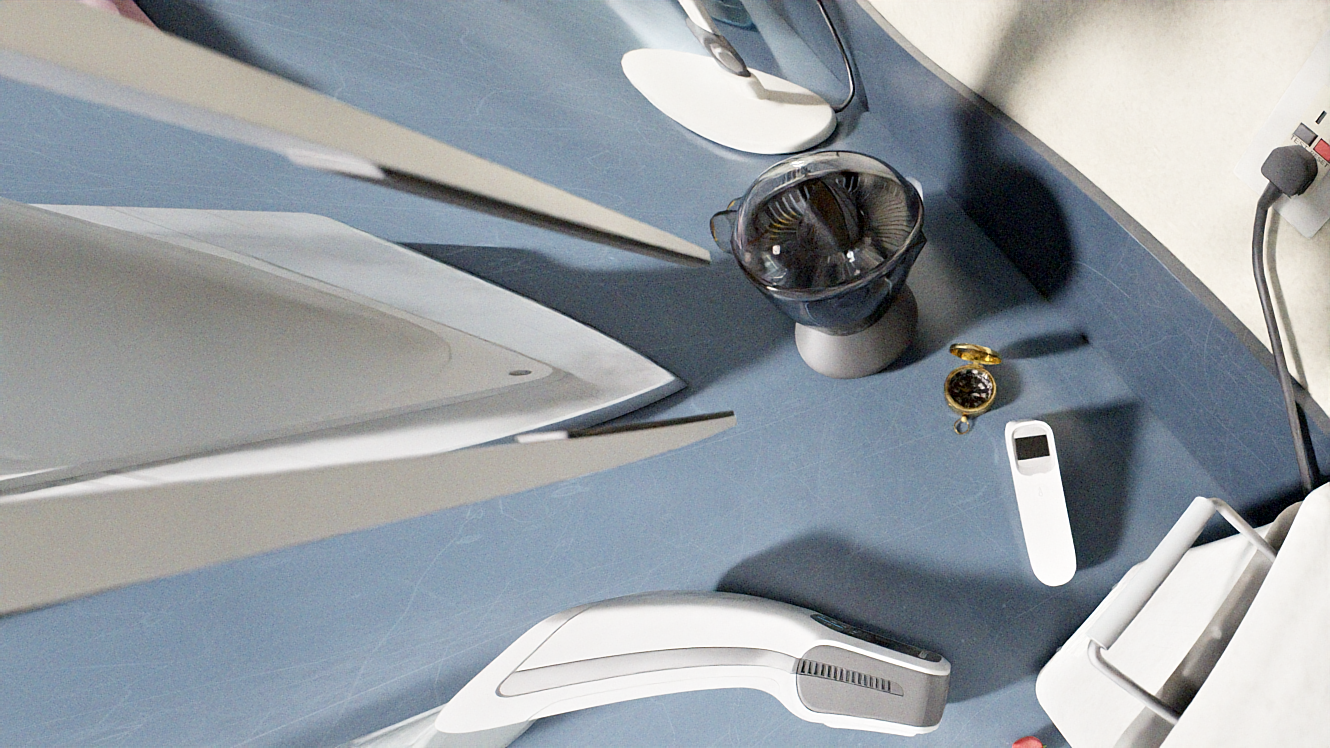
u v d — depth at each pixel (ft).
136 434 0.683
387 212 0.949
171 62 0.202
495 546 0.735
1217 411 1.241
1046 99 1.066
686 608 0.640
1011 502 1.172
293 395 0.716
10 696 0.647
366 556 0.715
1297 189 0.704
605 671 0.591
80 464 0.685
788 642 0.654
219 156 0.934
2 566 0.174
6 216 0.681
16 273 0.635
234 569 0.698
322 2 1.142
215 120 0.207
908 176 1.595
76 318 0.644
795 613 0.703
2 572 0.174
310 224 0.869
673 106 1.270
